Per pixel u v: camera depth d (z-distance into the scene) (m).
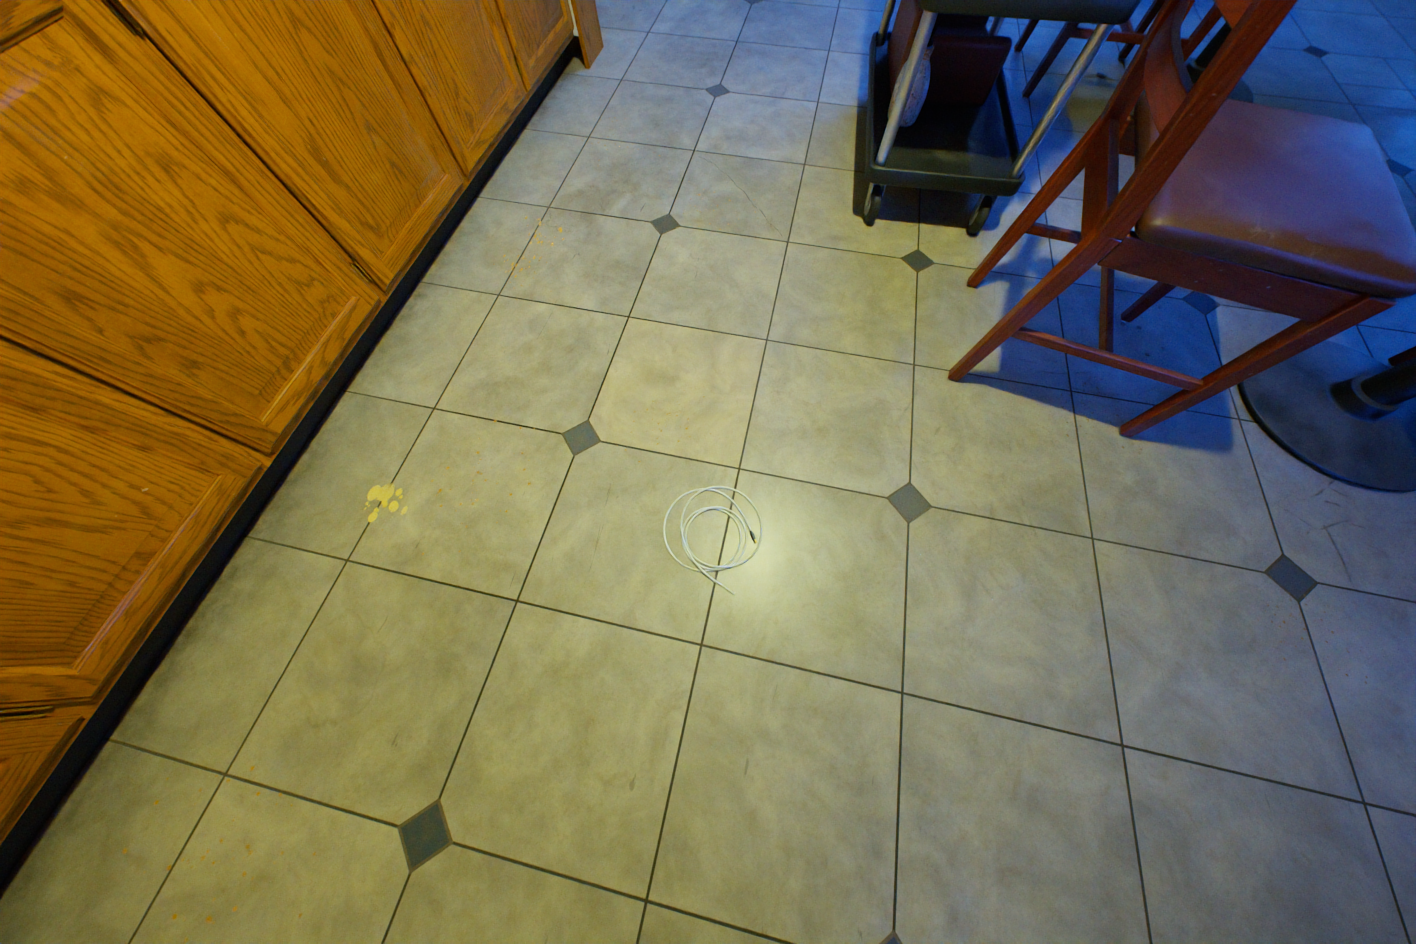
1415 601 0.873
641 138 1.542
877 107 1.337
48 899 0.697
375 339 1.164
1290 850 0.712
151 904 0.693
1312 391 1.041
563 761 0.770
